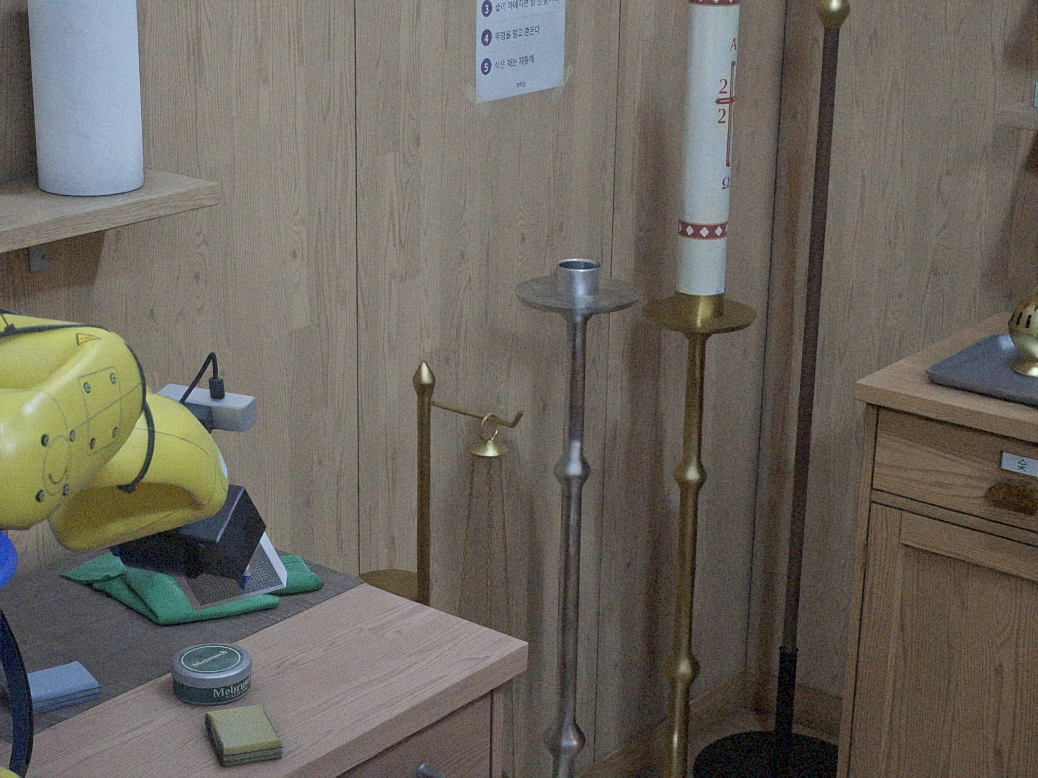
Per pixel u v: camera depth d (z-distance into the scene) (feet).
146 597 7.192
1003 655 9.484
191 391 5.616
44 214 6.675
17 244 6.524
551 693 10.826
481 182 9.371
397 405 9.226
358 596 7.446
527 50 9.430
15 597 7.374
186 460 4.789
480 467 9.853
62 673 6.639
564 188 9.915
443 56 8.953
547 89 9.625
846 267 11.416
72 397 3.951
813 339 10.802
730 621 12.298
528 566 10.382
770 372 11.924
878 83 11.002
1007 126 9.886
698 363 9.977
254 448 8.511
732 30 9.398
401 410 9.258
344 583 7.552
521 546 10.290
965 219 10.869
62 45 6.773
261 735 6.262
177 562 5.448
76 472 3.979
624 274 10.515
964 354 9.857
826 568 12.013
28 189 7.034
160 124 7.691
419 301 9.191
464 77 9.104
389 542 9.399
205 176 7.940
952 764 9.817
